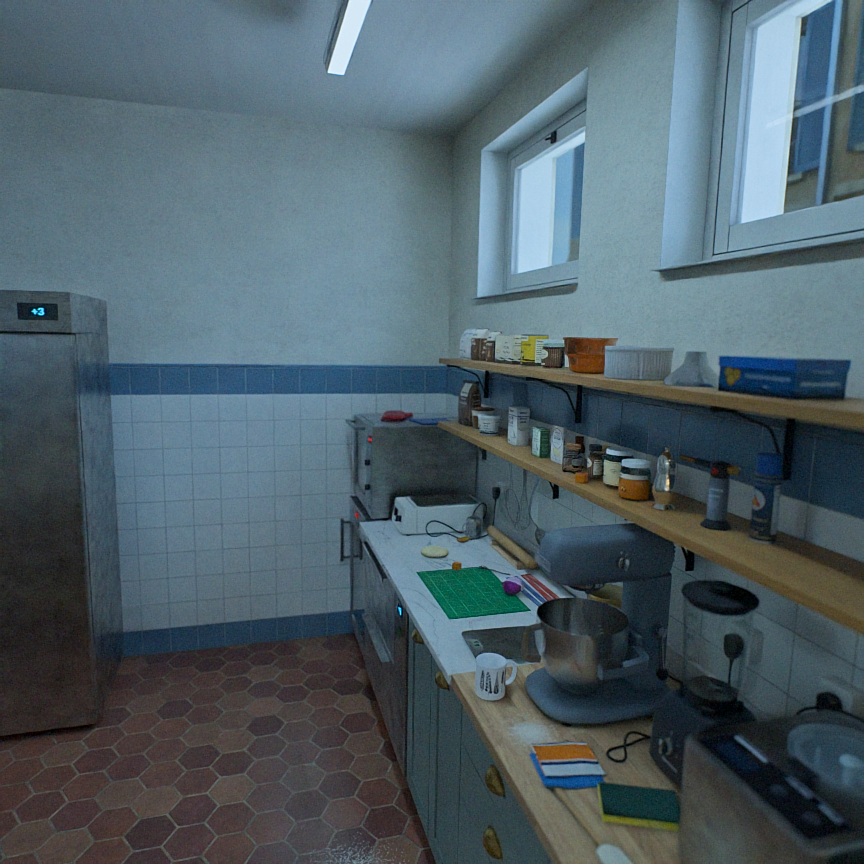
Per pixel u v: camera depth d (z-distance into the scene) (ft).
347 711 10.467
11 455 8.937
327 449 12.540
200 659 12.039
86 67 9.408
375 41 8.394
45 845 7.626
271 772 8.975
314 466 12.519
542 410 8.781
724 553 4.282
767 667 5.010
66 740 9.583
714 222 6.165
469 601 7.609
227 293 11.651
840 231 4.864
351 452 12.682
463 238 11.888
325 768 9.082
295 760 9.238
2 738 9.602
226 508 12.179
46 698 9.523
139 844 7.670
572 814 4.223
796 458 4.703
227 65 9.239
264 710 10.449
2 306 8.662
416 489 11.042
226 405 11.911
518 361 8.397
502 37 8.212
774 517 4.479
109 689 10.714
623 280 6.850
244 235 11.587
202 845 7.674
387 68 9.233
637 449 6.637
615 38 6.903
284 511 12.486
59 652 9.480
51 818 8.049
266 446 12.215
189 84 9.976
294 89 10.095
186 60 9.097
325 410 12.419
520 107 9.314
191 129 11.111
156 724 10.026
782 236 5.392
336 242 12.039
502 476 10.234
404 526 10.027
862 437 4.184
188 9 7.658
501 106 10.002
